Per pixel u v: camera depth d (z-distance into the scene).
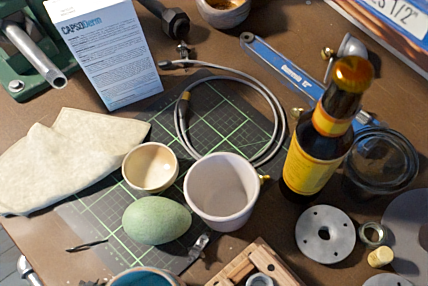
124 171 0.429
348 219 0.439
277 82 0.537
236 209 0.443
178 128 0.490
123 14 0.392
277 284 0.373
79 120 0.489
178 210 0.400
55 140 0.461
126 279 0.336
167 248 0.429
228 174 0.427
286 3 0.601
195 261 0.428
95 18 0.380
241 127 0.500
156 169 0.459
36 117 0.494
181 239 0.434
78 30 0.382
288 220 0.453
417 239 0.451
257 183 0.379
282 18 0.588
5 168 0.457
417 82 0.549
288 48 0.564
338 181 0.478
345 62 0.256
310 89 0.515
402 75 0.553
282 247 0.439
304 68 0.550
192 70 0.538
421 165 0.494
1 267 1.268
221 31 0.570
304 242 0.443
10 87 0.492
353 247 0.427
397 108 0.529
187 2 0.590
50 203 0.437
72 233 0.434
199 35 0.565
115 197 0.451
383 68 0.557
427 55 0.314
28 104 0.501
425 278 0.432
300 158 0.349
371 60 0.562
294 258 0.435
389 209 0.465
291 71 0.527
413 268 0.436
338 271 0.431
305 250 0.421
